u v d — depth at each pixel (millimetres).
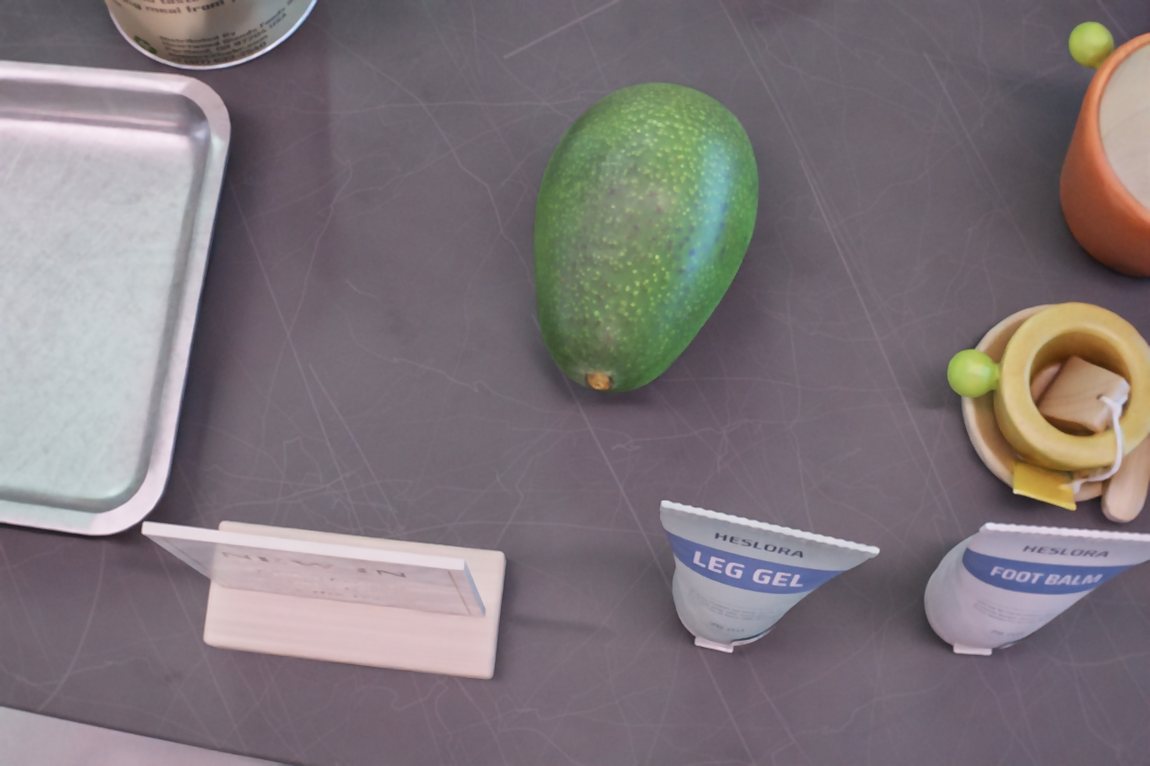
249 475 553
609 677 536
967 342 563
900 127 582
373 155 580
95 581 544
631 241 504
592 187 509
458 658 526
